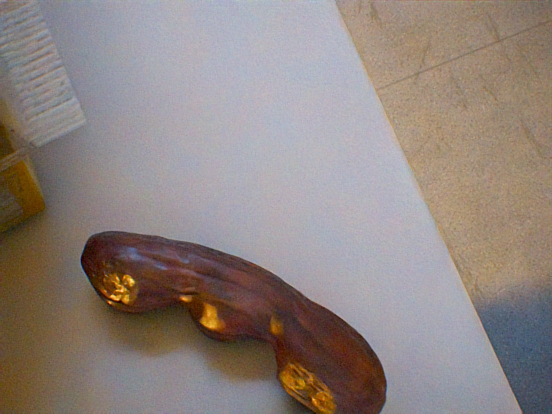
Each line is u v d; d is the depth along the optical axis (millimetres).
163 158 195
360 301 183
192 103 201
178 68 205
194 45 209
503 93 1266
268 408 172
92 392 171
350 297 183
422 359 179
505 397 176
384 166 198
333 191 194
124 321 178
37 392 170
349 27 1298
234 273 169
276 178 194
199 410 171
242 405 172
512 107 1256
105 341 176
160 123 199
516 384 1077
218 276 168
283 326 165
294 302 167
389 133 202
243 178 194
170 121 199
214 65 206
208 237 187
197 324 170
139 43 208
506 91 1268
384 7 1319
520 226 1173
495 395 176
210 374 174
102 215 188
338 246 188
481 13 1327
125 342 176
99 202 189
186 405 171
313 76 207
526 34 1316
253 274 170
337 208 192
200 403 172
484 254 1151
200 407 171
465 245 1155
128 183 191
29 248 183
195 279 168
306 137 200
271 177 194
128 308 170
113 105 200
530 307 1123
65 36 207
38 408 169
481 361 179
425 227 192
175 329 178
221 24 212
